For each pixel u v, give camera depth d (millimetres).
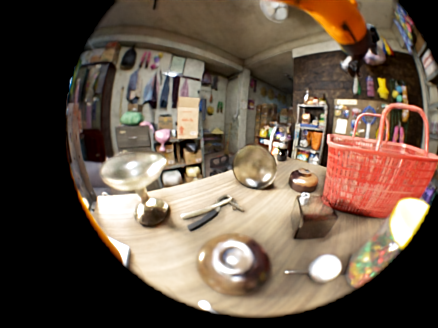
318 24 1029
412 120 443
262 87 3831
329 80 1353
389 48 451
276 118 3935
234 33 1512
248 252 84
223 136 3466
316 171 466
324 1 52
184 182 1396
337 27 84
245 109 2982
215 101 3088
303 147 1461
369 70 880
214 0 722
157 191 217
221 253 78
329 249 94
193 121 1341
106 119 657
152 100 1373
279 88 4637
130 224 67
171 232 114
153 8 420
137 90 1106
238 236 122
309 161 1471
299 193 308
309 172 335
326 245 107
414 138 412
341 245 92
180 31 1194
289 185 356
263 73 3128
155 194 202
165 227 119
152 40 973
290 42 1639
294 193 310
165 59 1442
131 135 790
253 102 3599
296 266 77
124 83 917
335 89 1307
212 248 88
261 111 3677
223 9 918
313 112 1585
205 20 1088
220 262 62
